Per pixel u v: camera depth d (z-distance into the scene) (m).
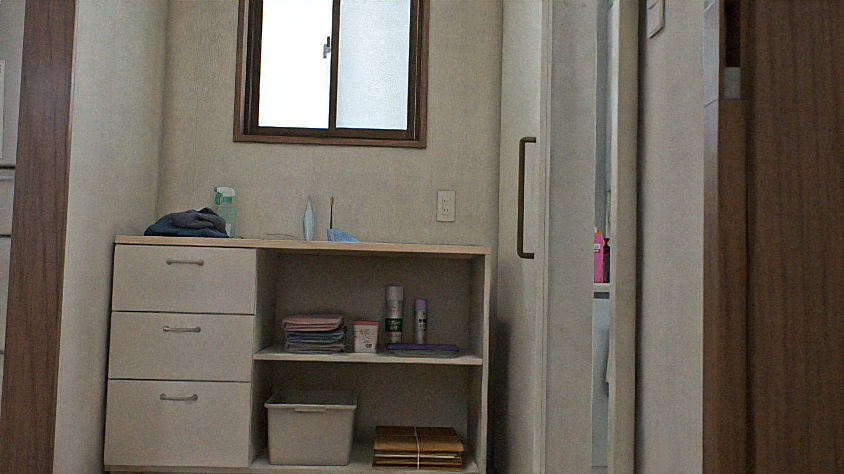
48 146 2.175
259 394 2.715
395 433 2.856
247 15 3.182
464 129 3.132
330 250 2.654
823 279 0.988
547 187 2.274
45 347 2.140
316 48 3.243
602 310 2.656
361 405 3.029
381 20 3.232
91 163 2.376
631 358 1.453
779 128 0.999
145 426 2.530
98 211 2.444
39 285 2.150
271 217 3.083
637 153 1.509
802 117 1.001
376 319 3.052
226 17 3.126
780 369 0.979
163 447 2.528
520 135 2.620
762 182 0.993
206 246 2.610
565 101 2.338
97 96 2.408
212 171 3.085
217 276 2.568
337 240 2.778
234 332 2.559
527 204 2.445
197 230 2.737
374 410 3.029
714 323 1.013
